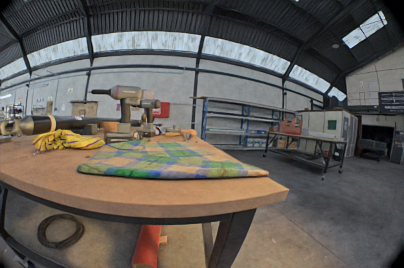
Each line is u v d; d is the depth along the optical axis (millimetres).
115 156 303
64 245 279
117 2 2231
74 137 312
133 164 252
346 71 4285
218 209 155
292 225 945
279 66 5210
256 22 3446
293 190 1708
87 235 419
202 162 305
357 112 4518
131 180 193
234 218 200
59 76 3574
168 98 4749
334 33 2576
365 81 3537
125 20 3069
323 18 2177
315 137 2376
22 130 224
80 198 119
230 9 2939
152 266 314
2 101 2422
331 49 3524
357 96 4349
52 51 2925
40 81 3289
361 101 4127
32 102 3322
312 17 2366
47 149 264
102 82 4136
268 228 972
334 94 6501
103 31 3181
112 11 2540
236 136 5470
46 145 270
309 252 548
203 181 216
